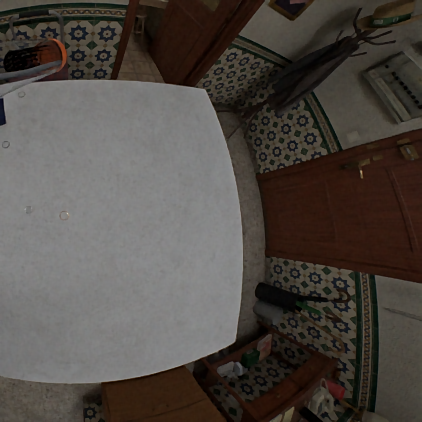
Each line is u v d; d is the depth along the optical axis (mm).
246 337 717
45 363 335
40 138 593
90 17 799
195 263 433
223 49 839
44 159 569
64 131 599
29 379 304
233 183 511
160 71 1743
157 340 347
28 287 439
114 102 633
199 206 495
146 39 2005
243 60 881
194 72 1216
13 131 606
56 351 355
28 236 492
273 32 536
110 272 448
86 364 331
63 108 629
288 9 346
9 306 415
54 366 330
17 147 586
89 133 593
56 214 512
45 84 672
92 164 558
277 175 1014
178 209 498
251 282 949
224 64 990
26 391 722
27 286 440
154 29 1871
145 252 462
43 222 505
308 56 458
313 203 600
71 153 572
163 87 658
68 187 537
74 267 458
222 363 554
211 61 987
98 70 1257
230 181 515
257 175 1291
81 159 565
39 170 557
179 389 498
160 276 432
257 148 1295
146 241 473
